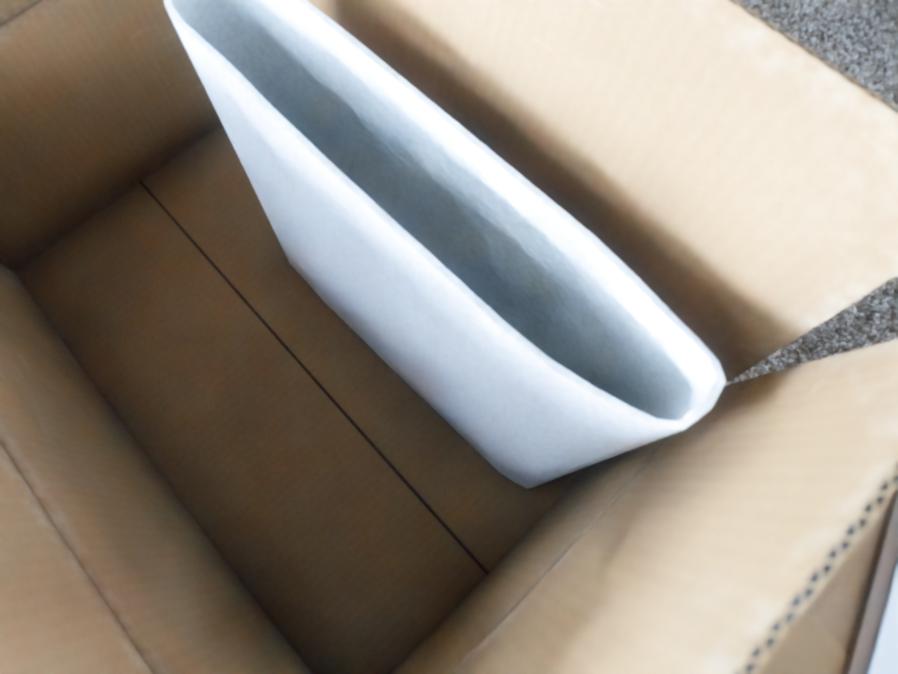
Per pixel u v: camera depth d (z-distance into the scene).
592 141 0.270
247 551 0.457
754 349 0.270
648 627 0.168
